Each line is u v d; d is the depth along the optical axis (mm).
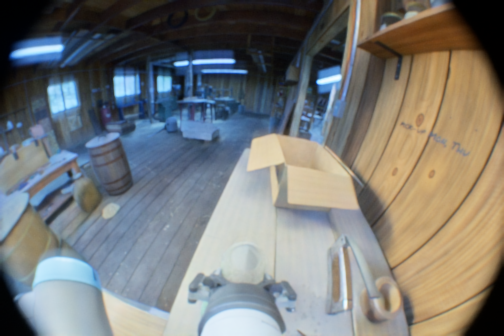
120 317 175
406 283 178
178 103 8194
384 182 389
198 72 6198
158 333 183
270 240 347
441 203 152
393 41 190
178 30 2043
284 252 318
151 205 1368
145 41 2147
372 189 451
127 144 2708
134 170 1869
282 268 281
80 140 2704
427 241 171
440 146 164
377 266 263
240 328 55
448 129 133
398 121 323
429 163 203
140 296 609
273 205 458
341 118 773
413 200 249
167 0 916
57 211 804
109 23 811
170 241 1068
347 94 689
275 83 7646
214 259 284
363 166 532
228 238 339
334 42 1666
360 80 538
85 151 2208
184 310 176
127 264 771
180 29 2017
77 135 2542
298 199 315
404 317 114
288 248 329
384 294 185
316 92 7478
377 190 421
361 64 502
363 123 545
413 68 202
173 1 976
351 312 177
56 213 777
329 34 946
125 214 1174
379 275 238
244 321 63
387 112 376
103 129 3594
